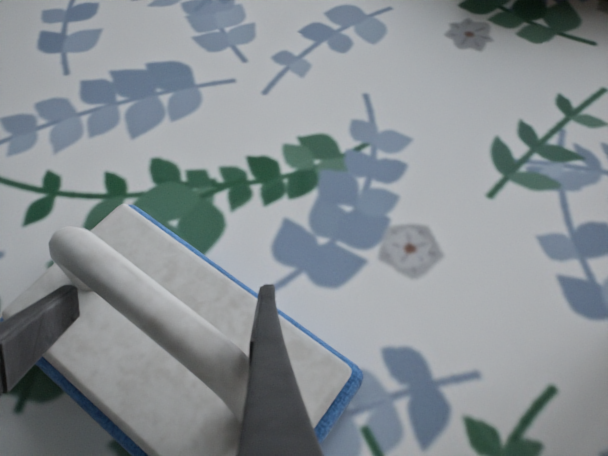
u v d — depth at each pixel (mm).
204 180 229
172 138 242
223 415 160
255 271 205
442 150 236
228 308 179
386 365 185
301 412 85
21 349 123
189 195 225
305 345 171
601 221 215
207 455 154
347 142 239
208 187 227
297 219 218
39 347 132
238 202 223
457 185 226
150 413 161
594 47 271
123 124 247
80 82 262
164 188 227
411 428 173
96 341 173
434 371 183
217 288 183
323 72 264
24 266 208
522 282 201
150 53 273
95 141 242
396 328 192
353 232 214
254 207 221
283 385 94
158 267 187
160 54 273
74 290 154
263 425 81
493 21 283
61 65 269
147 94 257
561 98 252
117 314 178
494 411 176
